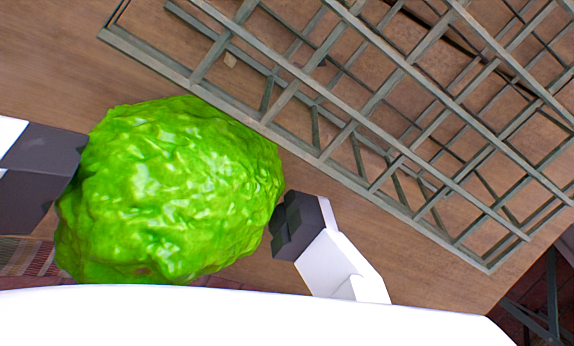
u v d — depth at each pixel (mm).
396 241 184
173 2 123
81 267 97
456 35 144
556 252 1395
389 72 146
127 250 92
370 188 113
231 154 106
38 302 60
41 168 84
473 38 145
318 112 145
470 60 150
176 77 90
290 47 133
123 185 93
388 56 95
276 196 120
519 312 1122
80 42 126
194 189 97
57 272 1090
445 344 105
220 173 102
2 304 59
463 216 183
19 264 1061
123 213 93
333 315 88
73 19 123
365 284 114
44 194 87
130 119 101
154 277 98
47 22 123
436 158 163
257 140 117
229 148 106
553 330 1041
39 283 1106
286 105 145
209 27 128
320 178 162
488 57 150
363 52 140
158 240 94
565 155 177
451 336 109
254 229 113
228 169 104
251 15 129
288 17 131
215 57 90
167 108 106
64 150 90
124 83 133
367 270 120
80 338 59
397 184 138
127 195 93
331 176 108
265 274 179
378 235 180
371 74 145
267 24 131
